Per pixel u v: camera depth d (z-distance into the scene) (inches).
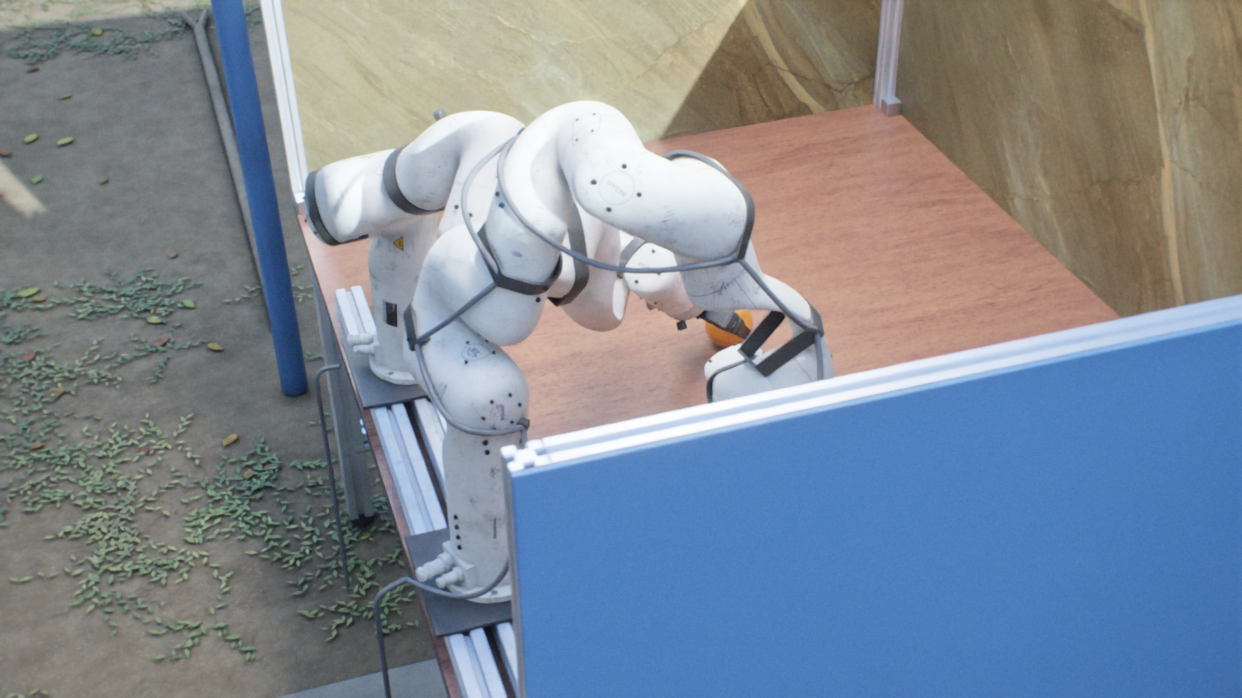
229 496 126.00
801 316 68.71
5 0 208.83
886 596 51.23
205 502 125.06
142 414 135.15
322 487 126.20
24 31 200.84
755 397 46.54
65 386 138.69
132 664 111.39
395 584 73.21
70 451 131.19
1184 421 50.95
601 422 86.80
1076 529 52.26
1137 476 51.73
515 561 45.95
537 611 46.78
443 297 68.25
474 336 68.73
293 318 132.80
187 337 144.61
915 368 47.60
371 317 92.99
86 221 162.12
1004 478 49.88
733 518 47.20
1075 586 53.84
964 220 104.07
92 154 174.02
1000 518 50.85
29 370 140.22
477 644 70.92
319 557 119.87
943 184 108.10
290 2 100.64
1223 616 57.18
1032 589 53.25
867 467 47.77
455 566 73.11
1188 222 86.48
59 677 110.63
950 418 47.71
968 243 101.67
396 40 104.10
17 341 144.10
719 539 47.50
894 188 107.80
